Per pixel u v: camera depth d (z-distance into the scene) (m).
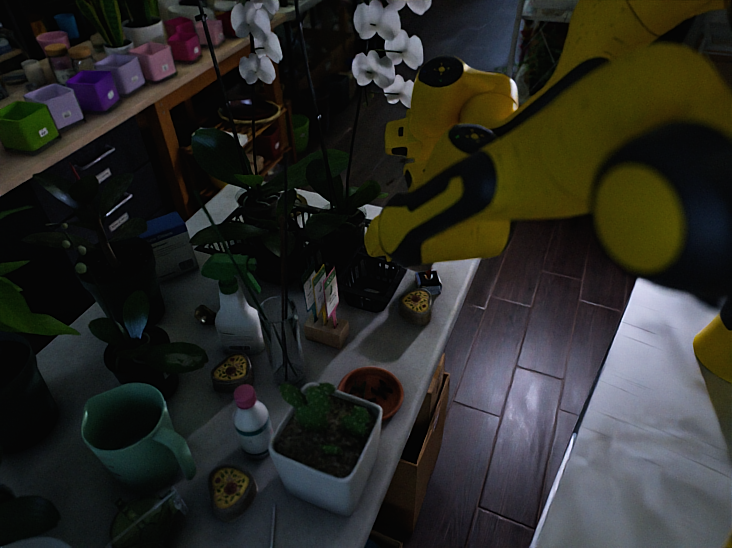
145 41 2.272
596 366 1.934
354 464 0.764
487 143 0.703
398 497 1.420
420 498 1.493
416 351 1.066
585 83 0.434
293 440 0.793
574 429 1.576
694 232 0.300
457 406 1.831
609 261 2.351
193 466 0.842
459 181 0.555
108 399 0.853
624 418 0.904
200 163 1.241
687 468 0.836
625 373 0.972
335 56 3.633
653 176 0.312
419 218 0.633
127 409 0.883
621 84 0.394
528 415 1.795
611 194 0.338
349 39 3.766
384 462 0.892
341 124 3.438
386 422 0.948
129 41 2.163
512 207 0.526
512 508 1.568
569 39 0.746
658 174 0.309
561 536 0.768
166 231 1.185
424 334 1.098
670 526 0.773
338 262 1.263
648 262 0.330
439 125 0.910
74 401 1.011
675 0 0.664
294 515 0.833
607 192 0.342
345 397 0.843
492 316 2.136
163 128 2.130
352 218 1.237
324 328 1.065
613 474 0.833
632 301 1.104
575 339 2.031
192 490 0.871
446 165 0.720
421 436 1.448
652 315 1.074
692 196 0.297
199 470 0.896
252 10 0.992
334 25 4.279
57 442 0.948
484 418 1.792
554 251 2.417
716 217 0.294
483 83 0.868
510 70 2.372
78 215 1.026
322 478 0.750
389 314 1.144
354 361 1.053
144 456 0.801
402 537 1.520
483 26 4.704
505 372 1.929
